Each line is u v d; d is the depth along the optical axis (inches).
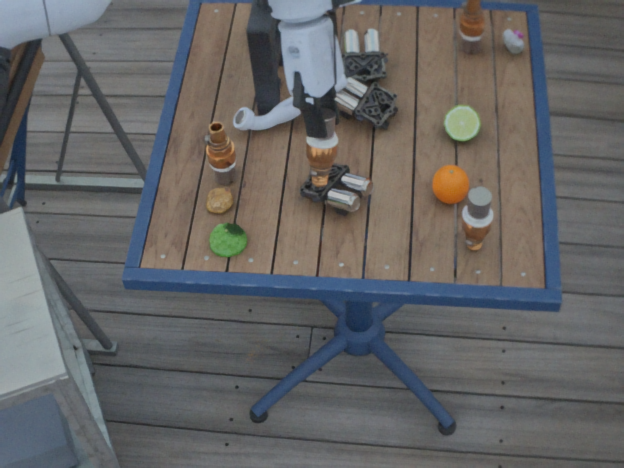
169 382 93.55
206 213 66.46
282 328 95.09
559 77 108.11
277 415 90.24
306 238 64.30
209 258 64.45
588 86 106.86
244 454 88.59
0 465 80.00
